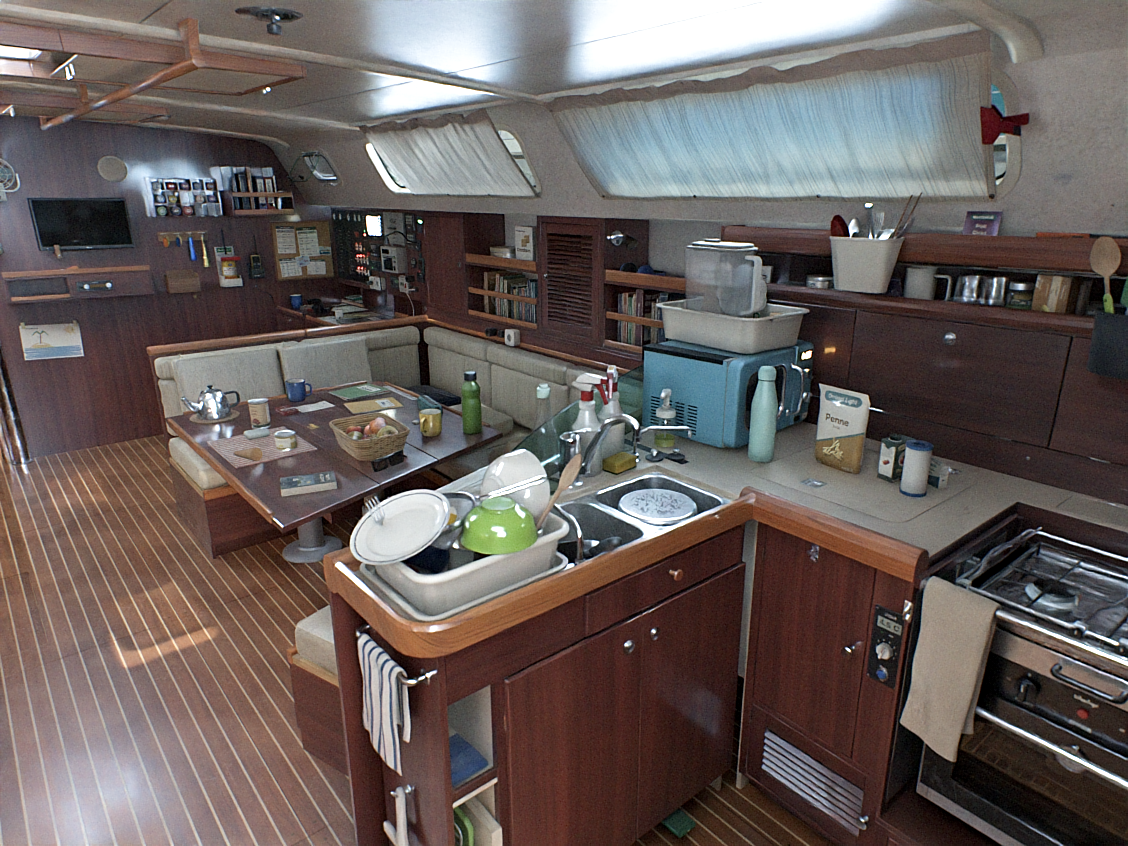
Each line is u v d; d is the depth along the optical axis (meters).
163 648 2.767
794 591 1.794
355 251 5.346
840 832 1.839
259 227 5.245
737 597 1.867
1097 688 1.340
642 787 1.790
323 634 2.079
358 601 1.381
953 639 1.439
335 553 1.476
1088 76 1.590
